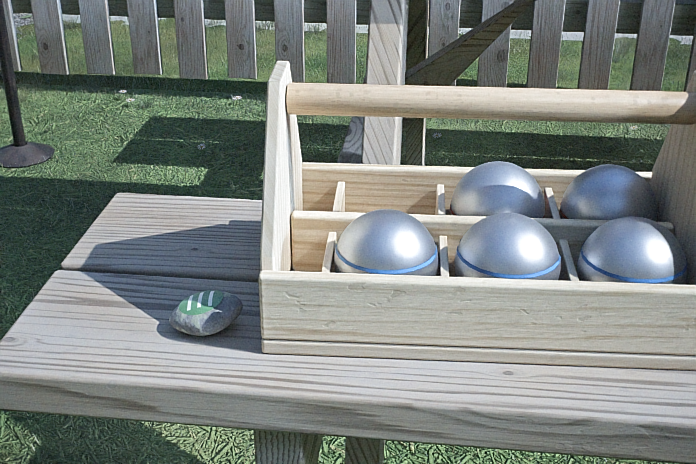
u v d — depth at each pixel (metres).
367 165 0.780
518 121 2.265
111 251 0.778
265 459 0.655
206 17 2.320
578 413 0.594
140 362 0.640
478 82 2.296
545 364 0.640
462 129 2.200
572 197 0.721
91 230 0.811
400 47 0.932
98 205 1.853
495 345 0.633
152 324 0.682
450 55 1.270
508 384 0.620
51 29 2.360
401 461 1.201
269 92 0.634
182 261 0.764
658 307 0.612
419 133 1.811
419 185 0.780
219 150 2.101
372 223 0.643
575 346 0.629
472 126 2.235
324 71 2.601
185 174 1.983
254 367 0.636
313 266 0.718
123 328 0.677
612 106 0.640
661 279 0.622
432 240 0.656
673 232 0.687
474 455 1.212
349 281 0.618
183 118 2.276
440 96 0.647
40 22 2.355
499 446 0.610
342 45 2.293
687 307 0.610
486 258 0.631
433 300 0.620
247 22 2.294
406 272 0.632
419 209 0.790
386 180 0.780
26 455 1.209
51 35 2.367
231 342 0.662
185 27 2.318
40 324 0.681
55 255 1.674
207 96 2.415
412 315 0.626
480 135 2.184
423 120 1.783
